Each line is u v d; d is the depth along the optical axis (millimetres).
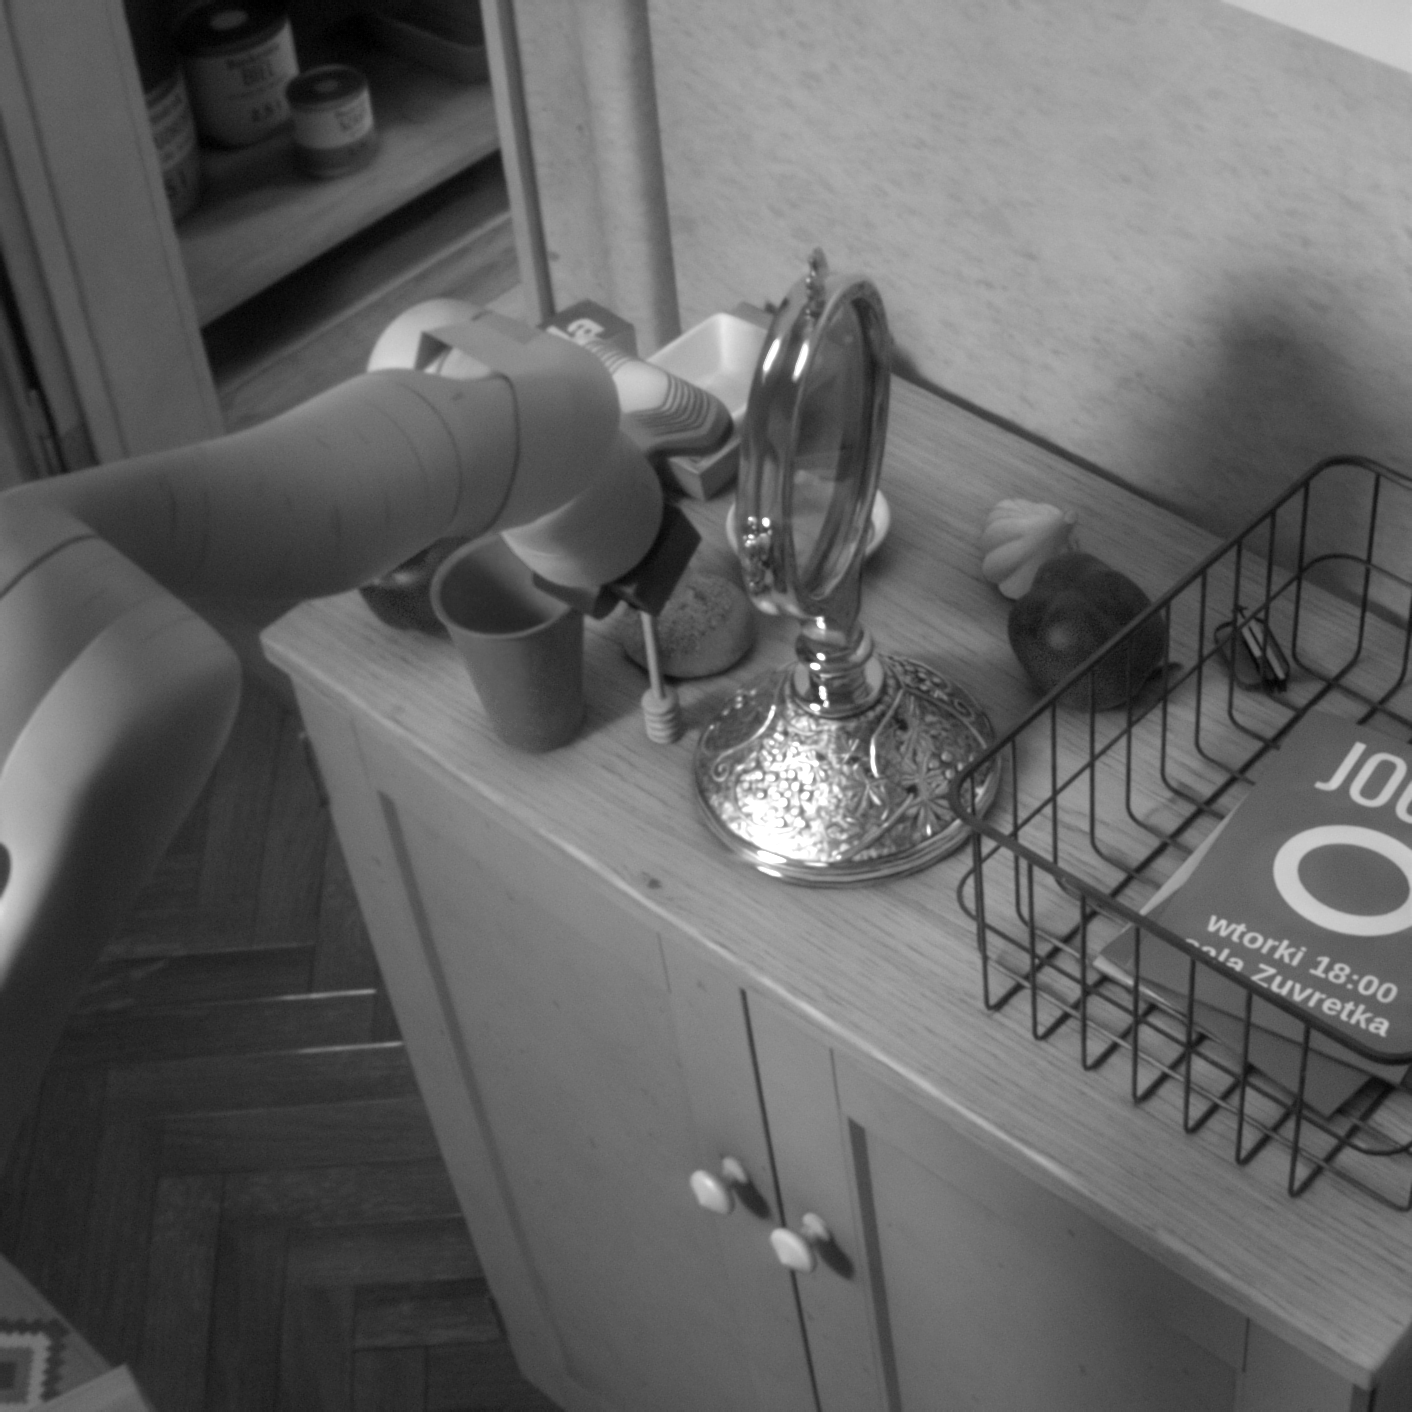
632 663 1368
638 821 1287
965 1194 1245
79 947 705
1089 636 1311
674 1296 1629
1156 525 1477
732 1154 1395
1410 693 1392
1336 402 1383
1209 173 1335
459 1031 1578
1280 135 1289
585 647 1375
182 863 2408
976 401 1568
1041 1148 1163
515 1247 1761
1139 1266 1178
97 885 685
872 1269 1381
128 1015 2268
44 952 690
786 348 1085
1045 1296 1278
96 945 717
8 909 676
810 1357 1526
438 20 3312
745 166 1564
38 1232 2087
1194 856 1285
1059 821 1307
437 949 1517
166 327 2528
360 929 2368
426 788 1359
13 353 2384
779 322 1092
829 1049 1237
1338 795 1315
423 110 3146
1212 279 1382
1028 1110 1177
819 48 1456
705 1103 1375
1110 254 1417
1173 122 1327
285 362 2992
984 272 1490
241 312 3062
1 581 654
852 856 1257
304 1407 1997
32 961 689
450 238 3195
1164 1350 1234
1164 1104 1186
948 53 1395
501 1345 2061
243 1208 2131
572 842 1274
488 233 3206
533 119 1636
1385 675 1400
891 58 1425
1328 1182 1161
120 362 2493
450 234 3202
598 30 1519
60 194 2318
